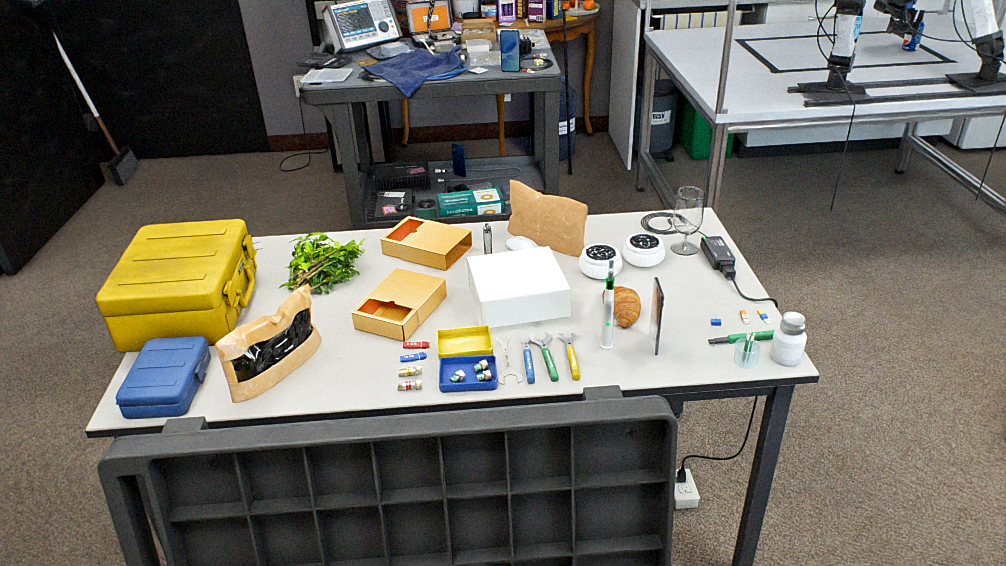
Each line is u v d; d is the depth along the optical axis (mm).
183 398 1537
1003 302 3068
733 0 2472
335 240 2128
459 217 3327
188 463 1393
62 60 3898
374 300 1818
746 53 3244
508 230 2130
